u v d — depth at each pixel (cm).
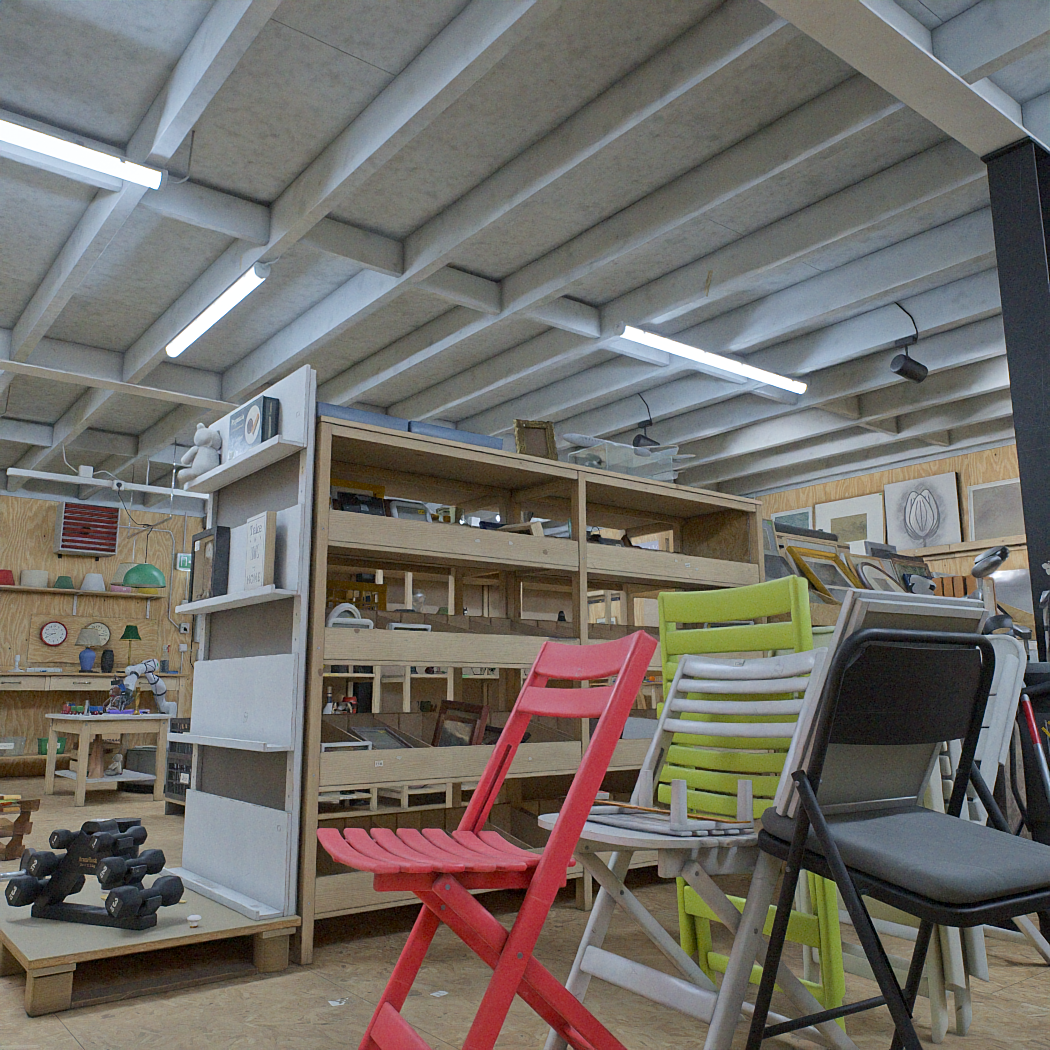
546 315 458.3
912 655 150.8
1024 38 259.2
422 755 274.3
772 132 327.6
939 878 130.5
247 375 547.8
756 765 197.3
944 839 149.2
